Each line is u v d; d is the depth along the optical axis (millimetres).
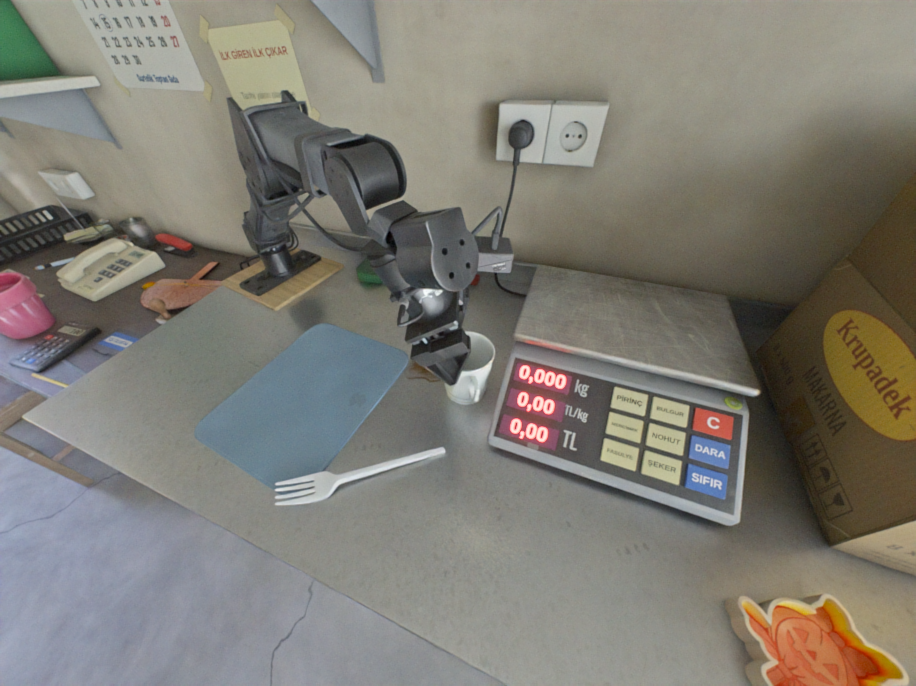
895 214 368
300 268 783
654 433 389
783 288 564
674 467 374
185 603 1016
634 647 304
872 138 415
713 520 365
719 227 539
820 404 409
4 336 819
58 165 1140
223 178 886
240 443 465
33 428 1500
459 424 482
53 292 958
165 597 1028
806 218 490
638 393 406
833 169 446
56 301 924
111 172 1054
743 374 392
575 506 395
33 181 1280
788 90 414
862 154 427
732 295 602
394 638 941
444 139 607
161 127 846
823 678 283
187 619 987
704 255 575
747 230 528
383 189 314
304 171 345
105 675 905
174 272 1019
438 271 283
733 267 571
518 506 397
